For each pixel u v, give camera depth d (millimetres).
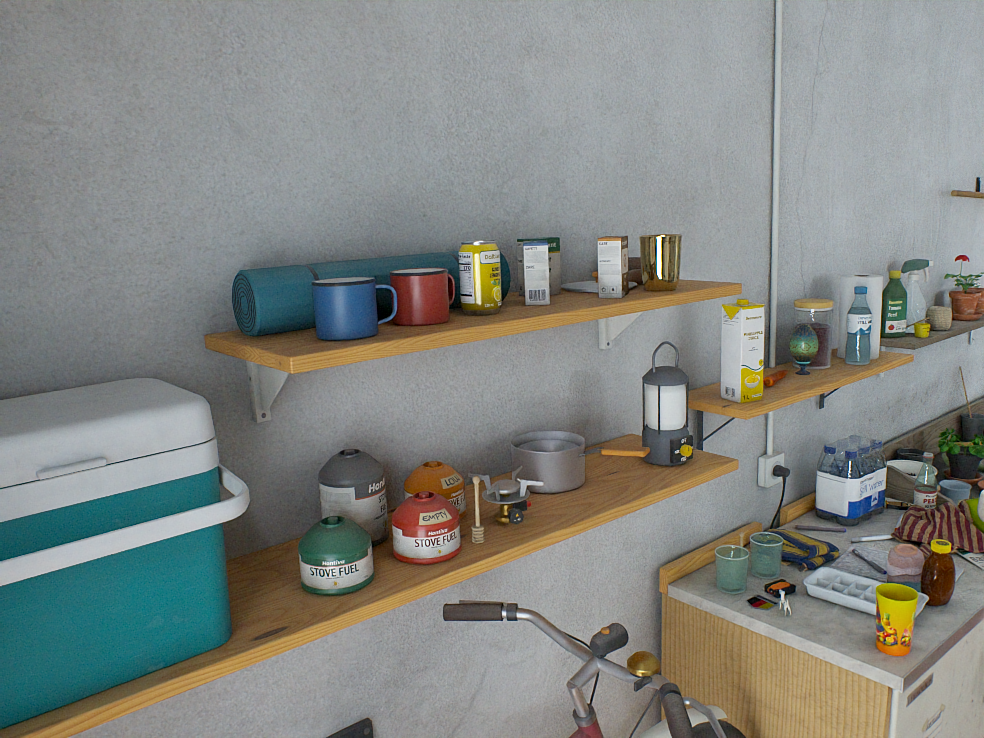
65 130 1087
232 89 1222
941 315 2617
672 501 2061
